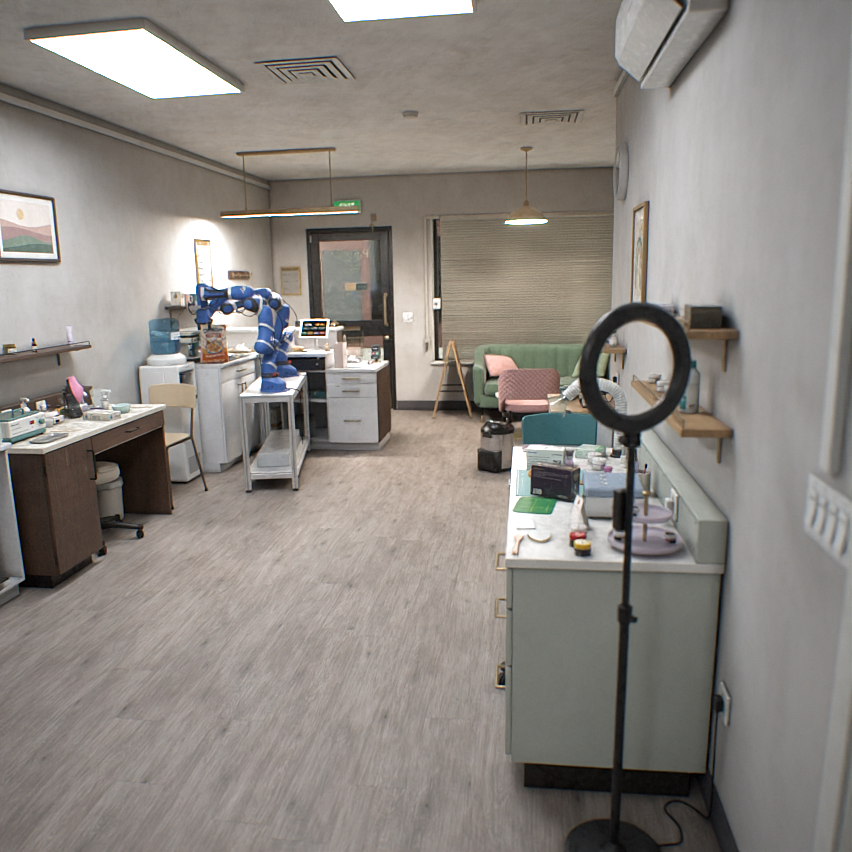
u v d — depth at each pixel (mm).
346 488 5542
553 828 2065
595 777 2201
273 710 2677
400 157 7096
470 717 2611
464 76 4267
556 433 3963
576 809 2138
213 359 6014
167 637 3249
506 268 8359
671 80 2669
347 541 4415
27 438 3850
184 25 3288
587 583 2060
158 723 2604
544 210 8129
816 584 1366
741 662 1831
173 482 5807
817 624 1357
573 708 2143
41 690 2826
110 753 2436
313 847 2013
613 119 5519
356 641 3185
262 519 4856
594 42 3670
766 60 1655
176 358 5630
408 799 2198
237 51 3693
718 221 2086
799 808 1421
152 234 5850
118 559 4189
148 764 2378
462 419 8144
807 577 1411
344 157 7020
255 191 8092
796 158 1476
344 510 5012
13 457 3648
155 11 3102
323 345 6983
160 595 3693
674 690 2088
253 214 6690
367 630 3284
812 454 1394
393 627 3308
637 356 3595
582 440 3935
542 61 3990
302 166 7506
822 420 1347
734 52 1911
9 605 3596
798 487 1464
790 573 1502
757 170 1730
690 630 2046
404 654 3066
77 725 2595
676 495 2232
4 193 4129
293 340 6945
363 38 3547
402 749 2438
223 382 5961
